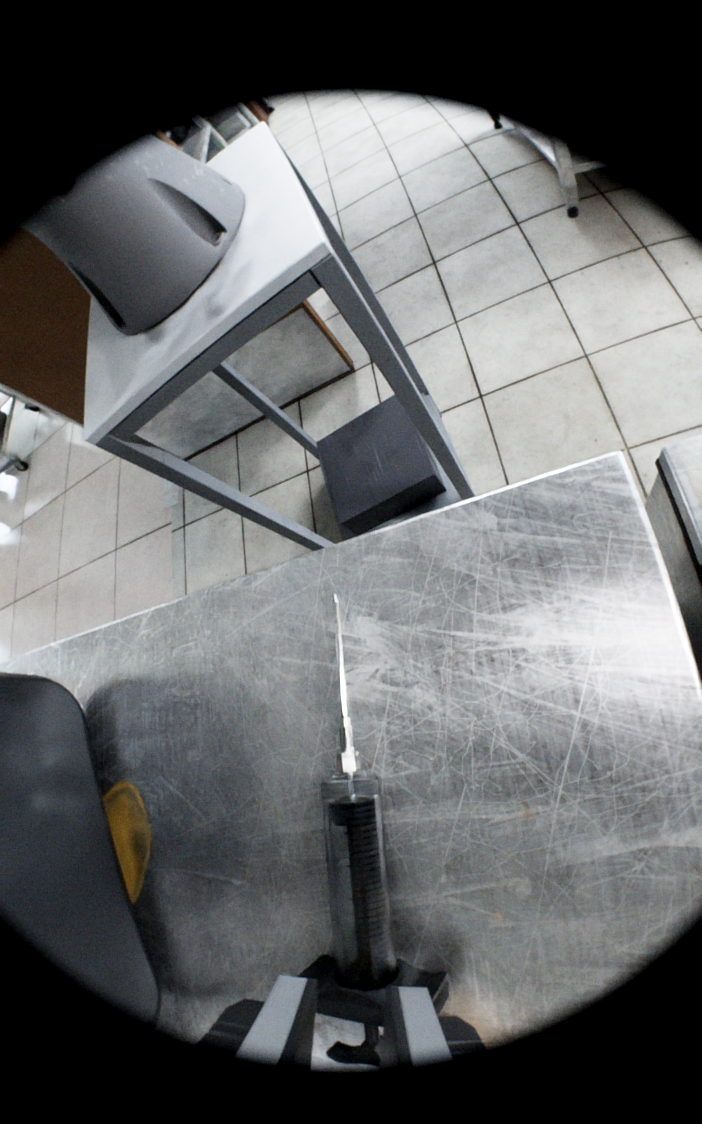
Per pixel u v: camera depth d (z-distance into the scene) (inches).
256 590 10.53
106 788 11.84
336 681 8.99
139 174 13.98
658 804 5.93
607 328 41.48
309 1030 2.16
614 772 6.33
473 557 8.13
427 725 7.91
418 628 8.37
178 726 10.89
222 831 9.60
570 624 7.10
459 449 46.98
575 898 6.16
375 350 19.86
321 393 58.35
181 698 11.02
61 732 11.30
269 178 17.37
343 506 40.76
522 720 7.16
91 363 21.34
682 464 7.14
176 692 11.15
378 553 9.12
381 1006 5.87
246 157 19.11
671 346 38.04
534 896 6.45
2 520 104.28
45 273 35.43
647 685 6.37
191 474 24.81
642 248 40.79
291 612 9.89
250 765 9.59
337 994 6.23
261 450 61.63
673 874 5.57
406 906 7.37
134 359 19.01
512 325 46.77
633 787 6.16
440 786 7.57
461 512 8.42
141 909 10.36
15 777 9.49
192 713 10.74
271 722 9.55
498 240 49.85
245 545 59.38
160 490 71.36
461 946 6.77
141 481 74.71
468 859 7.07
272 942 8.44
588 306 42.86
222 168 20.03
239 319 16.52
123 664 12.44
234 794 9.65
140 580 69.10
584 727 6.68
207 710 10.52
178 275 16.99
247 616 10.50
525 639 7.40
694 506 6.93
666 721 6.13
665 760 6.02
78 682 13.44
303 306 45.44
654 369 38.56
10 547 98.07
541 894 6.41
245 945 8.72
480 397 46.99
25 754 10.05
